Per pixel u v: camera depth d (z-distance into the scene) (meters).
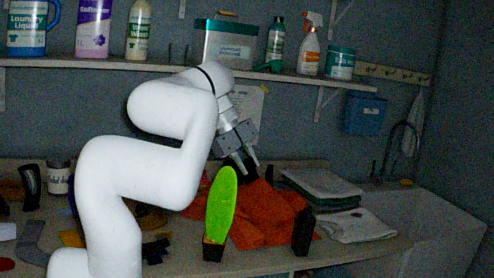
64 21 1.227
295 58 1.597
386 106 1.744
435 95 1.924
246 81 1.551
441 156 1.889
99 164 0.522
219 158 1.612
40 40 1.056
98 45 1.124
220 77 0.771
